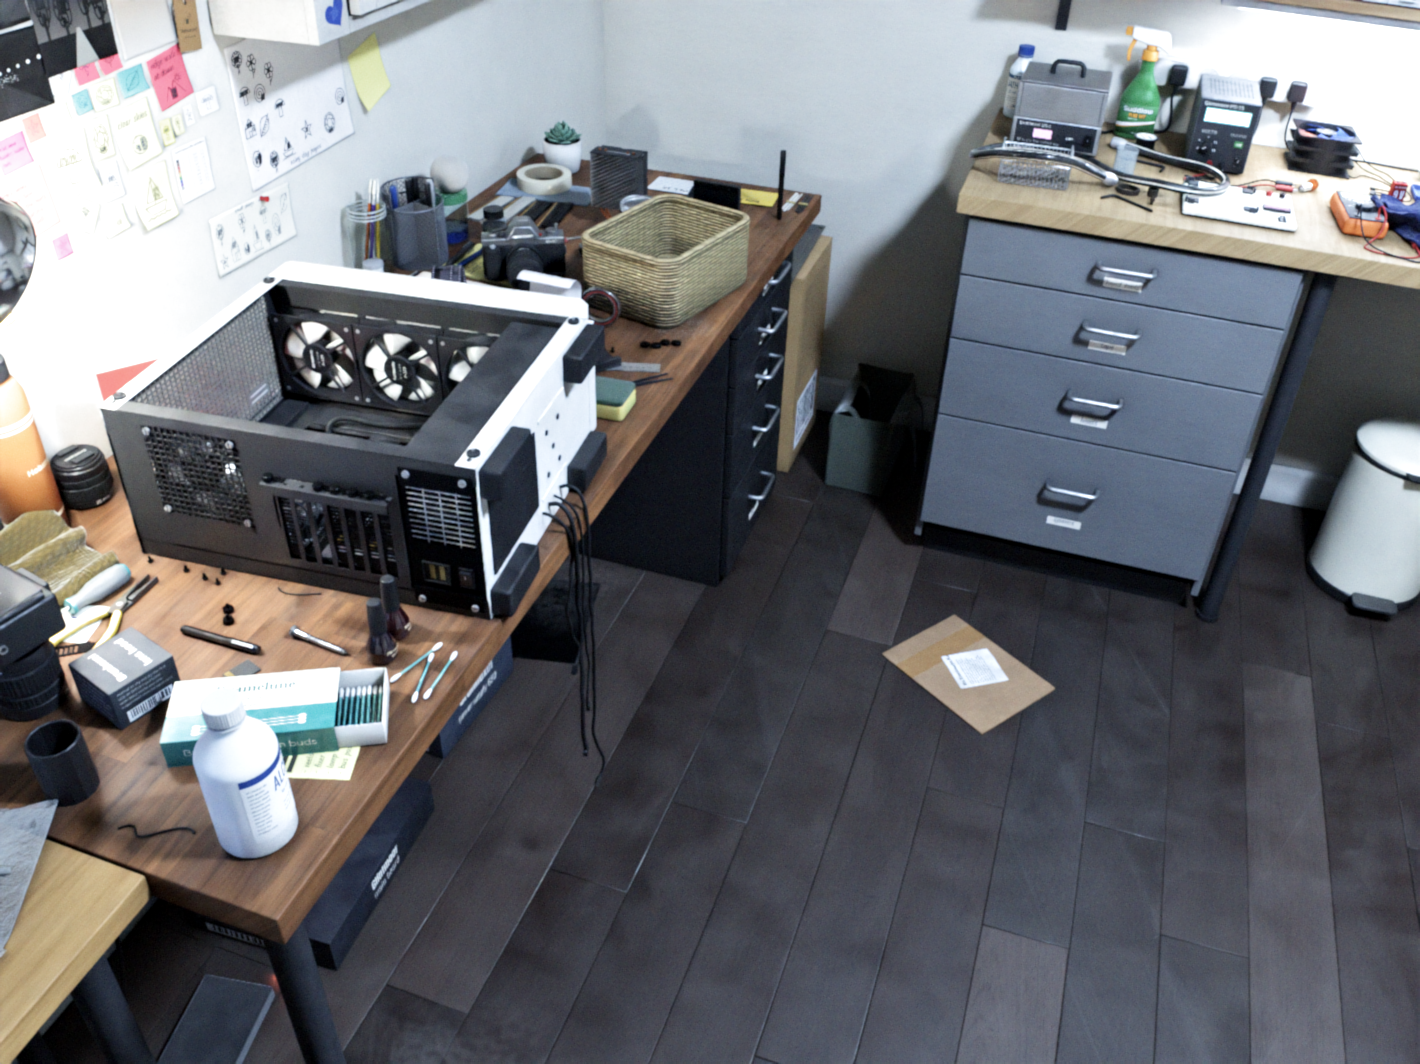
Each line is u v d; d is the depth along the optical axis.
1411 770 2.210
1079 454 2.415
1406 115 2.388
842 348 3.120
